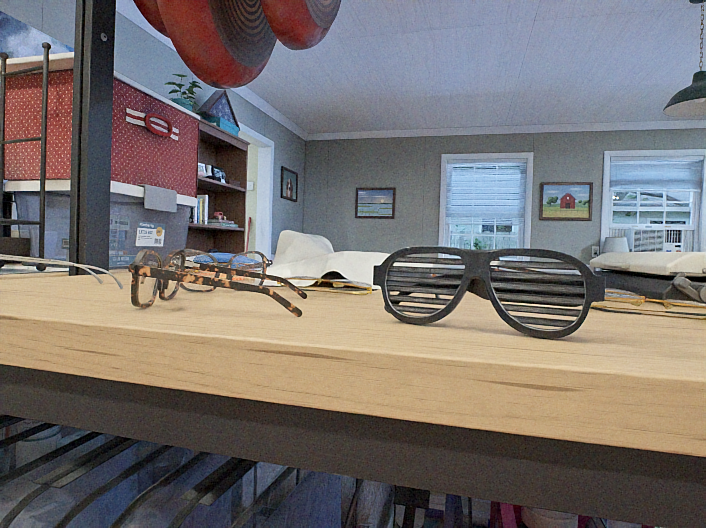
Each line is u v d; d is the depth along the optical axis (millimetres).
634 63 3184
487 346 256
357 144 5383
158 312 343
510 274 295
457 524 370
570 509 231
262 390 257
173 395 295
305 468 270
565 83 3615
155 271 330
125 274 740
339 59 3313
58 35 2198
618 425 208
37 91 820
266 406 277
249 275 458
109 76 732
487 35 2866
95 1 696
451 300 311
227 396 284
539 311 286
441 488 249
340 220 5454
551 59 3181
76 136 702
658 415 204
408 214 5232
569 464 231
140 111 909
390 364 237
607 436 210
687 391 201
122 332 283
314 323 317
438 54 3172
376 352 239
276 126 4730
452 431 247
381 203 5305
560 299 280
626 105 4075
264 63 804
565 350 251
